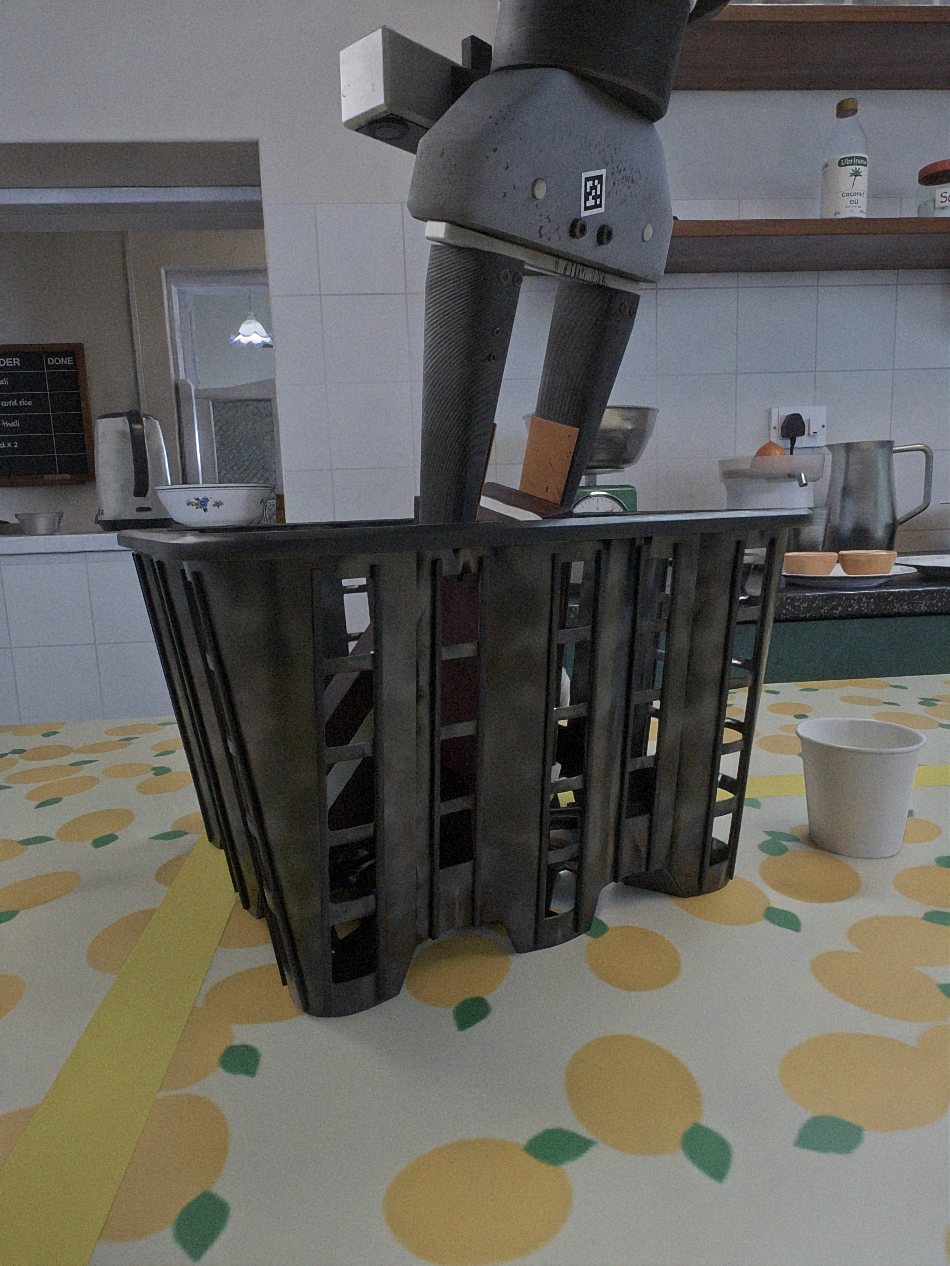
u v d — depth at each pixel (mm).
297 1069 270
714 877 379
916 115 1422
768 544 341
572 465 324
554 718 310
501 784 313
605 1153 230
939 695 736
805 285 1456
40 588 1446
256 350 11692
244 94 1342
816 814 424
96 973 331
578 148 252
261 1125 245
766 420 1490
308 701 261
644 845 365
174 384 3744
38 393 3666
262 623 253
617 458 1240
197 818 498
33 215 1653
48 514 1542
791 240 1272
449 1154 232
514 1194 218
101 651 1472
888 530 1357
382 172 1376
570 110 244
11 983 326
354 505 1462
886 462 1350
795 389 1484
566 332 314
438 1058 273
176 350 3728
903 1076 256
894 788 401
